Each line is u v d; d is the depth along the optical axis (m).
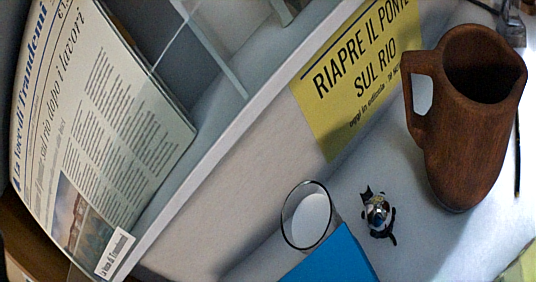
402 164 0.267
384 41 0.257
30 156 0.121
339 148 0.329
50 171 0.137
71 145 0.137
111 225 0.180
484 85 0.115
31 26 0.079
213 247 0.348
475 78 0.126
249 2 0.188
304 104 0.266
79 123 0.133
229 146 0.141
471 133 0.097
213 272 0.390
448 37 0.124
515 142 0.106
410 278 0.187
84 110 0.131
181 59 0.193
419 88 0.292
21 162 0.117
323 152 0.320
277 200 0.339
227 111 0.147
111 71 0.127
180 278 0.370
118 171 0.160
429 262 0.176
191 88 0.211
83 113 0.131
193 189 0.148
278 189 0.327
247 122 0.137
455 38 0.121
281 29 0.157
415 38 0.273
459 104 0.100
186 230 0.308
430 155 0.174
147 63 0.156
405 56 0.161
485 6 0.187
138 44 0.169
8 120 0.100
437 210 0.196
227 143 0.139
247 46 0.192
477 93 0.133
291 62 0.126
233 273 0.396
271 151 0.286
